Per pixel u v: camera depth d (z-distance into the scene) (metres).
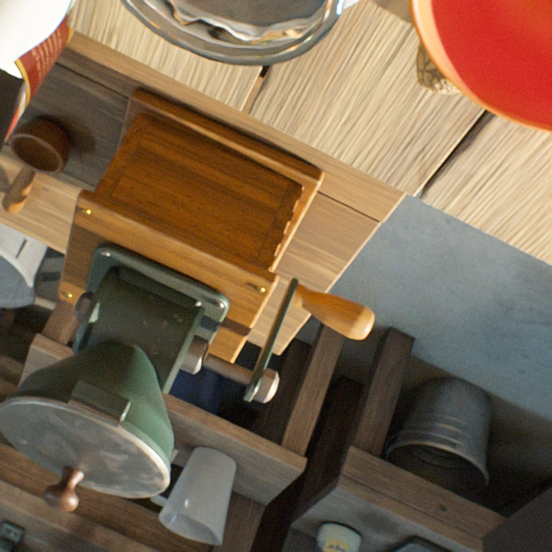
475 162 0.522
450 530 2.021
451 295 2.072
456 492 2.332
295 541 2.223
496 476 2.598
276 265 0.795
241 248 0.654
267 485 2.087
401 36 0.474
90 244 0.670
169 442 0.621
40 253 2.111
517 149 0.506
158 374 0.654
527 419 2.343
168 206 0.655
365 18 0.473
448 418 2.233
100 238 0.660
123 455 0.599
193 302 0.667
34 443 0.624
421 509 2.023
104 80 0.692
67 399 0.585
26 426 0.611
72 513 2.035
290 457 1.989
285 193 0.684
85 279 0.707
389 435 2.611
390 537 2.093
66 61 0.689
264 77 0.557
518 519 0.077
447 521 2.028
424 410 2.267
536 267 1.921
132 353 0.640
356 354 2.361
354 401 2.425
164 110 0.680
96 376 0.600
